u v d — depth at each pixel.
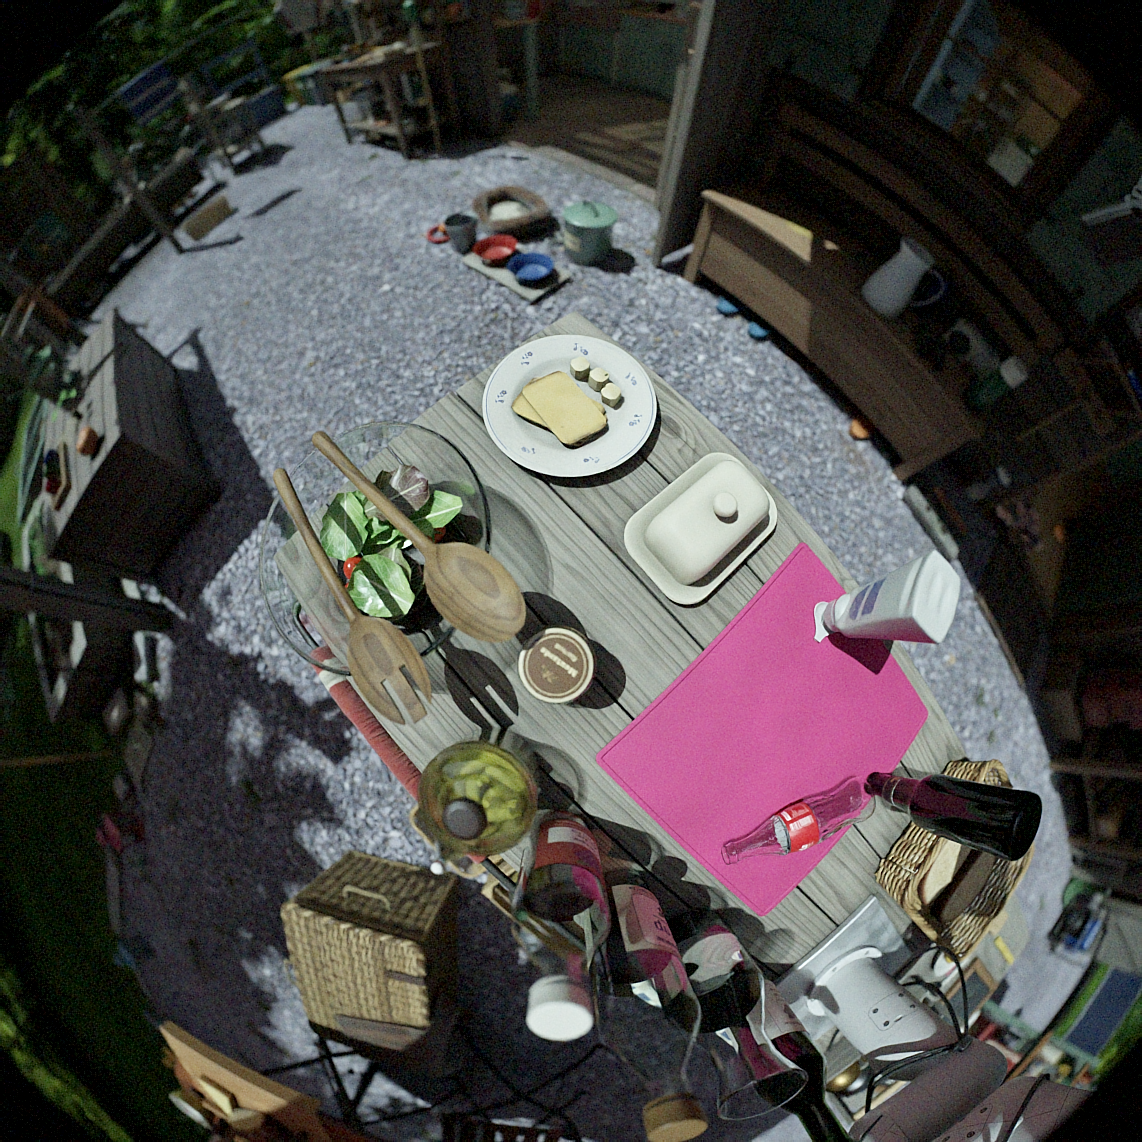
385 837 1.055
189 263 1.579
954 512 1.127
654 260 1.398
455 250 1.433
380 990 0.619
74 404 0.736
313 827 1.056
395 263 1.445
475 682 0.404
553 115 1.806
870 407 1.182
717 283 1.426
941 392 0.865
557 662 0.327
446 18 0.777
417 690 0.401
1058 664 1.070
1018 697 1.134
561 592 0.420
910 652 1.165
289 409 1.315
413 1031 0.580
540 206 1.369
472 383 0.463
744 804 0.381
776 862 0.367
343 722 1.115
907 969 0.319
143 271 1.639
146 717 1.032
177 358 1.402
